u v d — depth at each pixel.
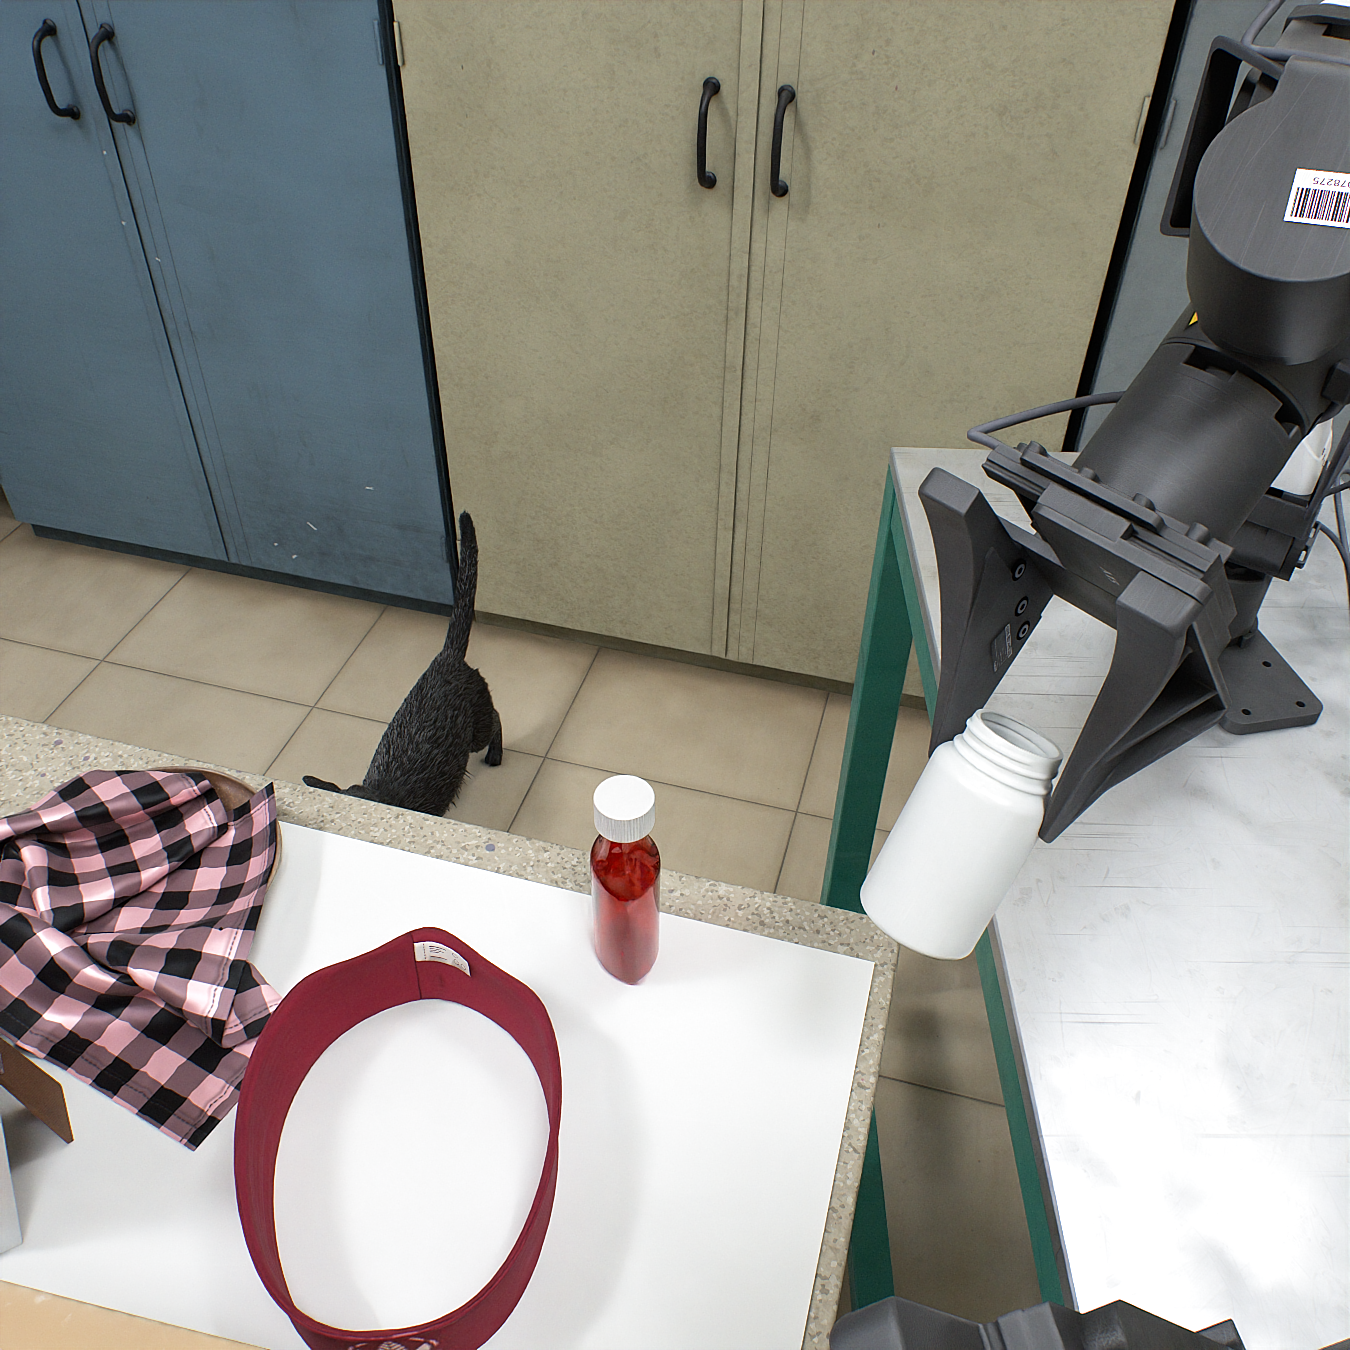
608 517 1.856
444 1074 0.579
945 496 0.386
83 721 1.916
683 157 1.467
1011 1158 1.406
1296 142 0.317
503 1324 0.494
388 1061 0.584
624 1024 0.602
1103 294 1.596
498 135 1.510
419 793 1.517
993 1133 1.430
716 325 1.600
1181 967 0.631
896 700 1.158
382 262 1.672
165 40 1.541
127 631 2.084
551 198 1.546
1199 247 0.331
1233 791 0.726
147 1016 0.595
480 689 1.694
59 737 0.744
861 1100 0.575
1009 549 0.416
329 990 0.571
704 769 1.868
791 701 1.988
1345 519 0.951
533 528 1.910
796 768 1.874
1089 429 1.554
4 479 2.165
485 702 1.703
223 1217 0.524
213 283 1.769
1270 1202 0.536
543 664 2.043
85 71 1.595
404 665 2.033
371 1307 0.498
